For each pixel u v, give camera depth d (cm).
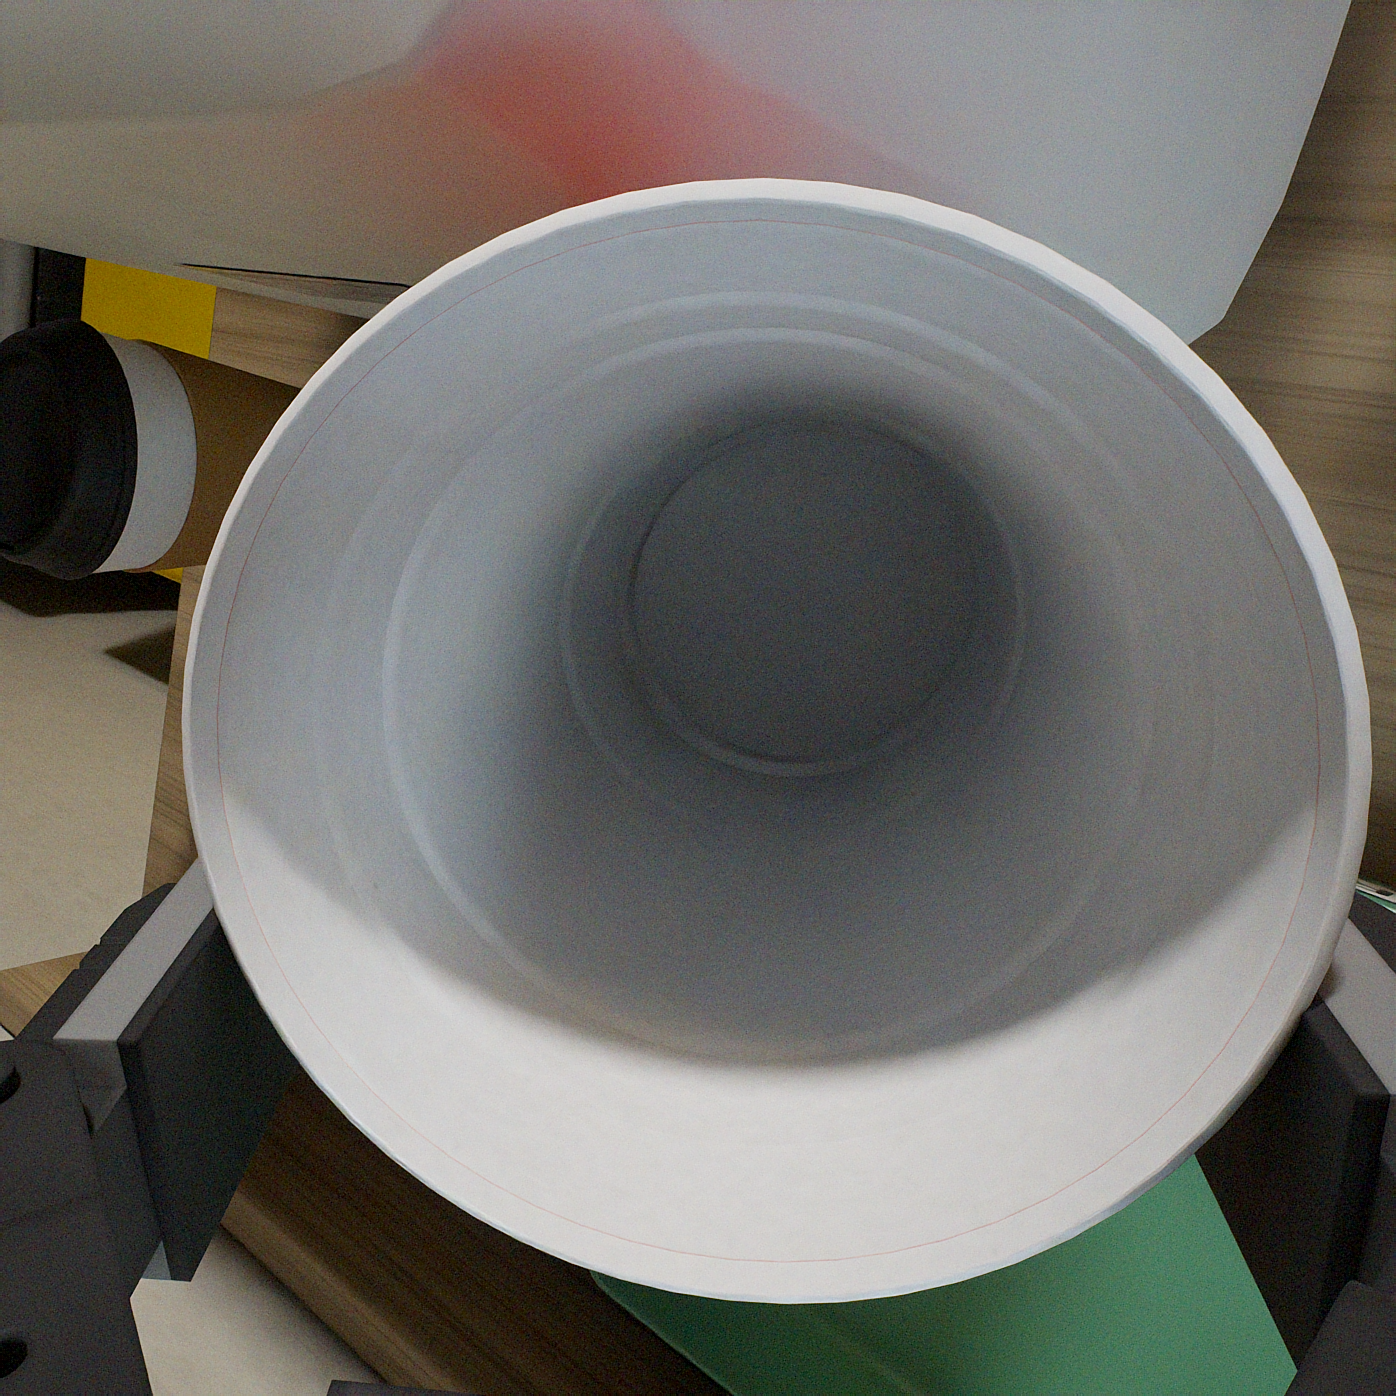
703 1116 11.6
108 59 14.2
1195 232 20.6
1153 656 10.4
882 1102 11.1
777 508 18.8
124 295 82.6
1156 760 10.4
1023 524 13.8
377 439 10.3
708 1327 31.2
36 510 33.8
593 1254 10.4
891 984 12.6
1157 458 8.5
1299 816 8.3
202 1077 10.5
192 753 10.4
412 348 9.4
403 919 12.2
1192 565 8.9
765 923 14.8
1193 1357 26.3
